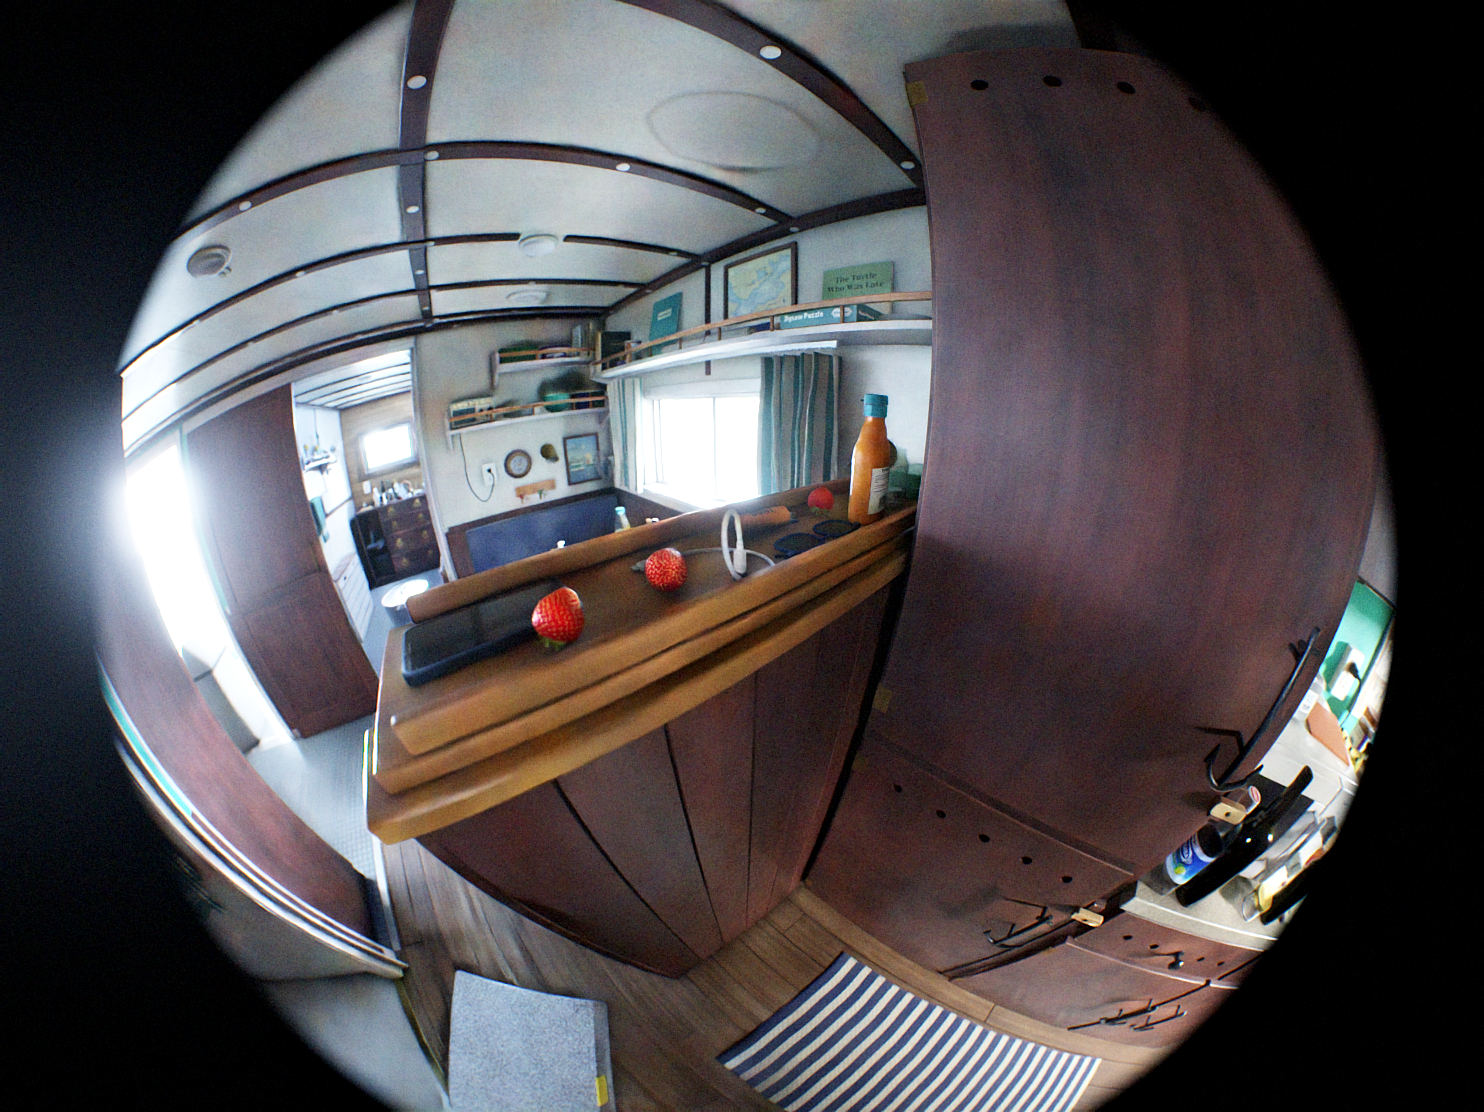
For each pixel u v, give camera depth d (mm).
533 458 1812
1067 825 280
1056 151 109
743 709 309
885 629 494
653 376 1570
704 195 630
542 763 167
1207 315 85
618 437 1727
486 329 1374
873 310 689
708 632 251
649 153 429
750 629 278
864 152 410
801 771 467
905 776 488
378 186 203
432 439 1386
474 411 1381
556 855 207
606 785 224
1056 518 269
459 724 143
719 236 890
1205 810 117
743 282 1022
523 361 1449
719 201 665
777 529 440
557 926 226
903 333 619
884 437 426
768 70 210
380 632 2075
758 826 444
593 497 2139
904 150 365
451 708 139
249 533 675
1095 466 226
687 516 407
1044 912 280
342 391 1538
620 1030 416
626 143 383
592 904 255
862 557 371
